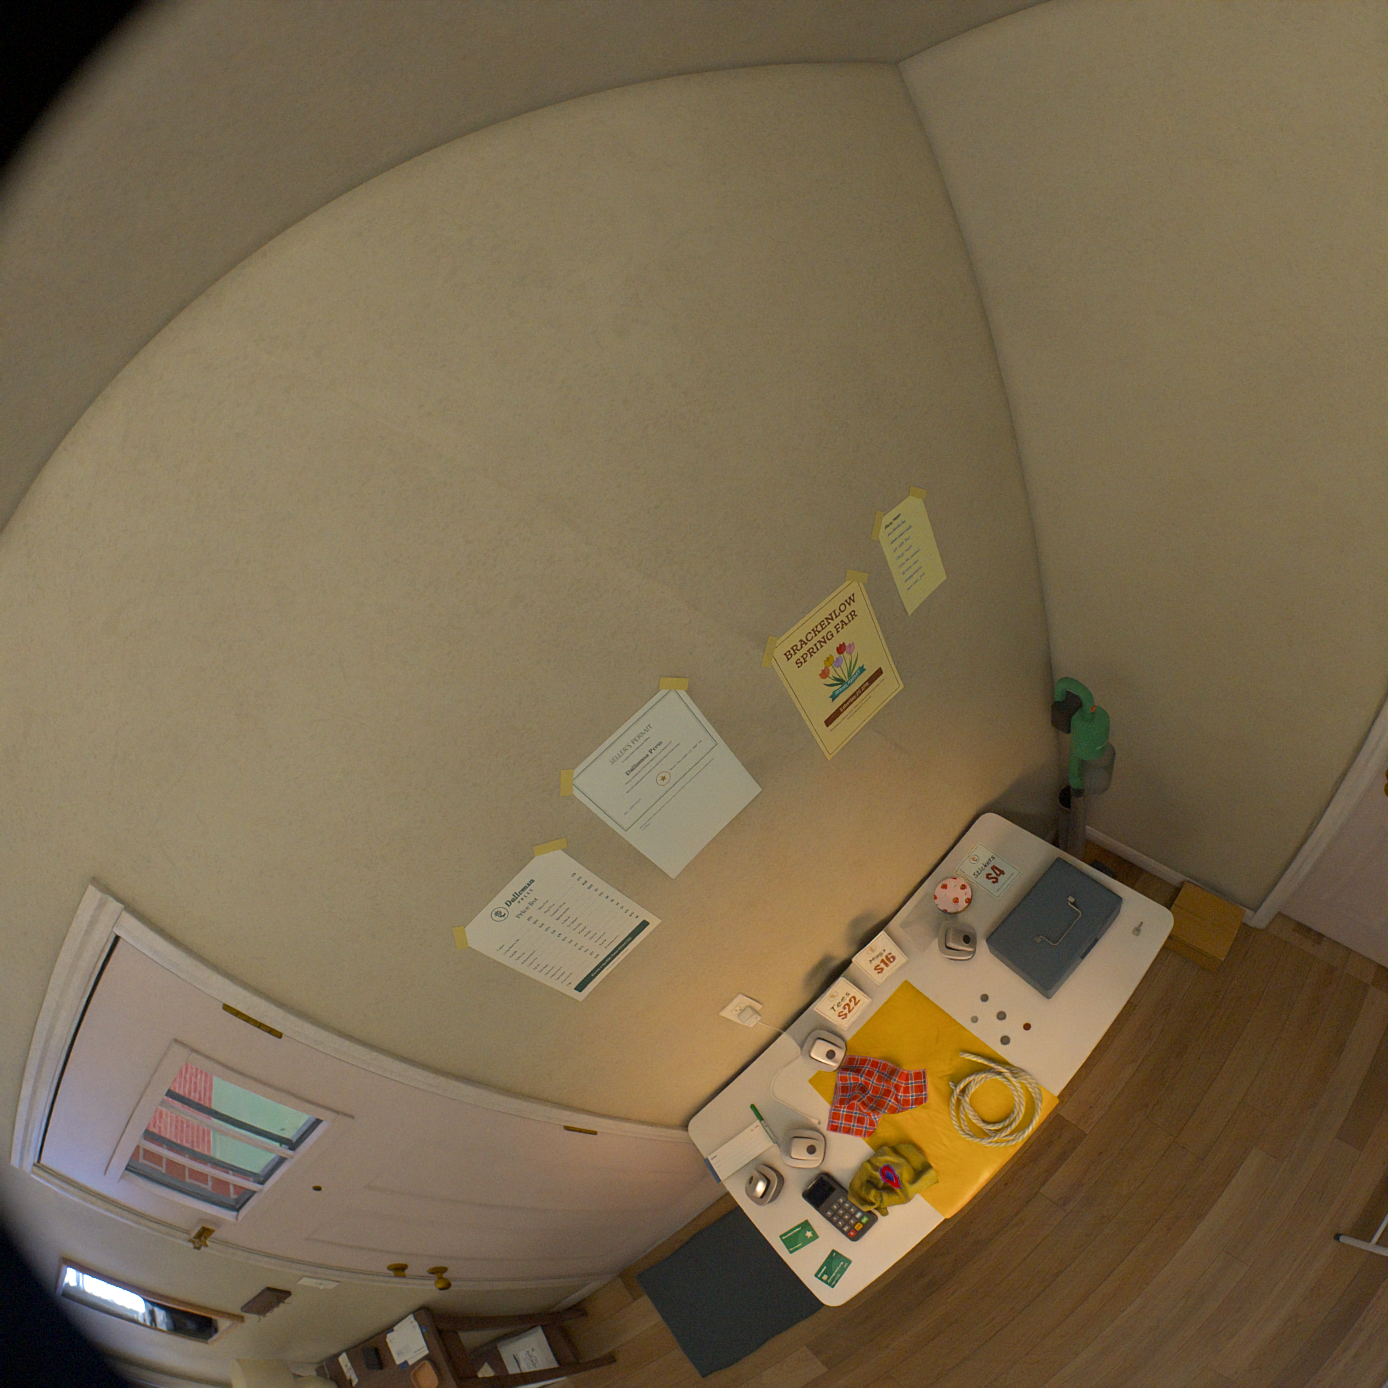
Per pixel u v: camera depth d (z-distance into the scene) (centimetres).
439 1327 68.0
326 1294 48.8
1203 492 81.5
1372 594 64.6
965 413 93.2
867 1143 97.7
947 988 118.3
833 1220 84.3
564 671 63.6
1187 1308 72.0
